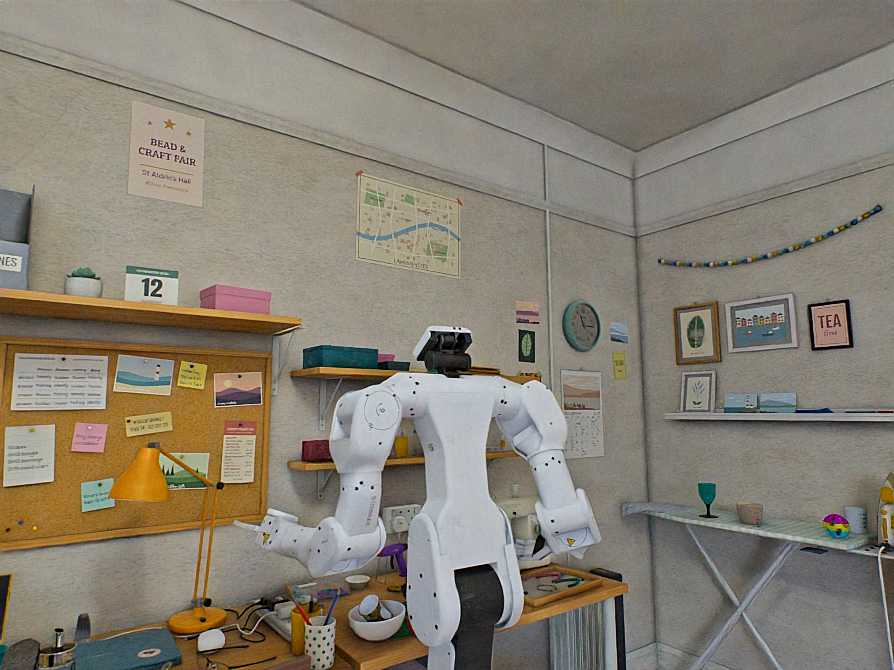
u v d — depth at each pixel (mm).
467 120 2532
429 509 1262
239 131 1903
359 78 2214
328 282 2037
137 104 1722
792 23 2093
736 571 2618
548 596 1725
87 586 1516
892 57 2241
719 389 2748
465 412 1304
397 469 2121
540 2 1982
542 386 1433
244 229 1876
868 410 2245
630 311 3099
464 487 1255
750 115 2680
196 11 1862
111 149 1667
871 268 2284
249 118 1916
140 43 1748
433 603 1158
